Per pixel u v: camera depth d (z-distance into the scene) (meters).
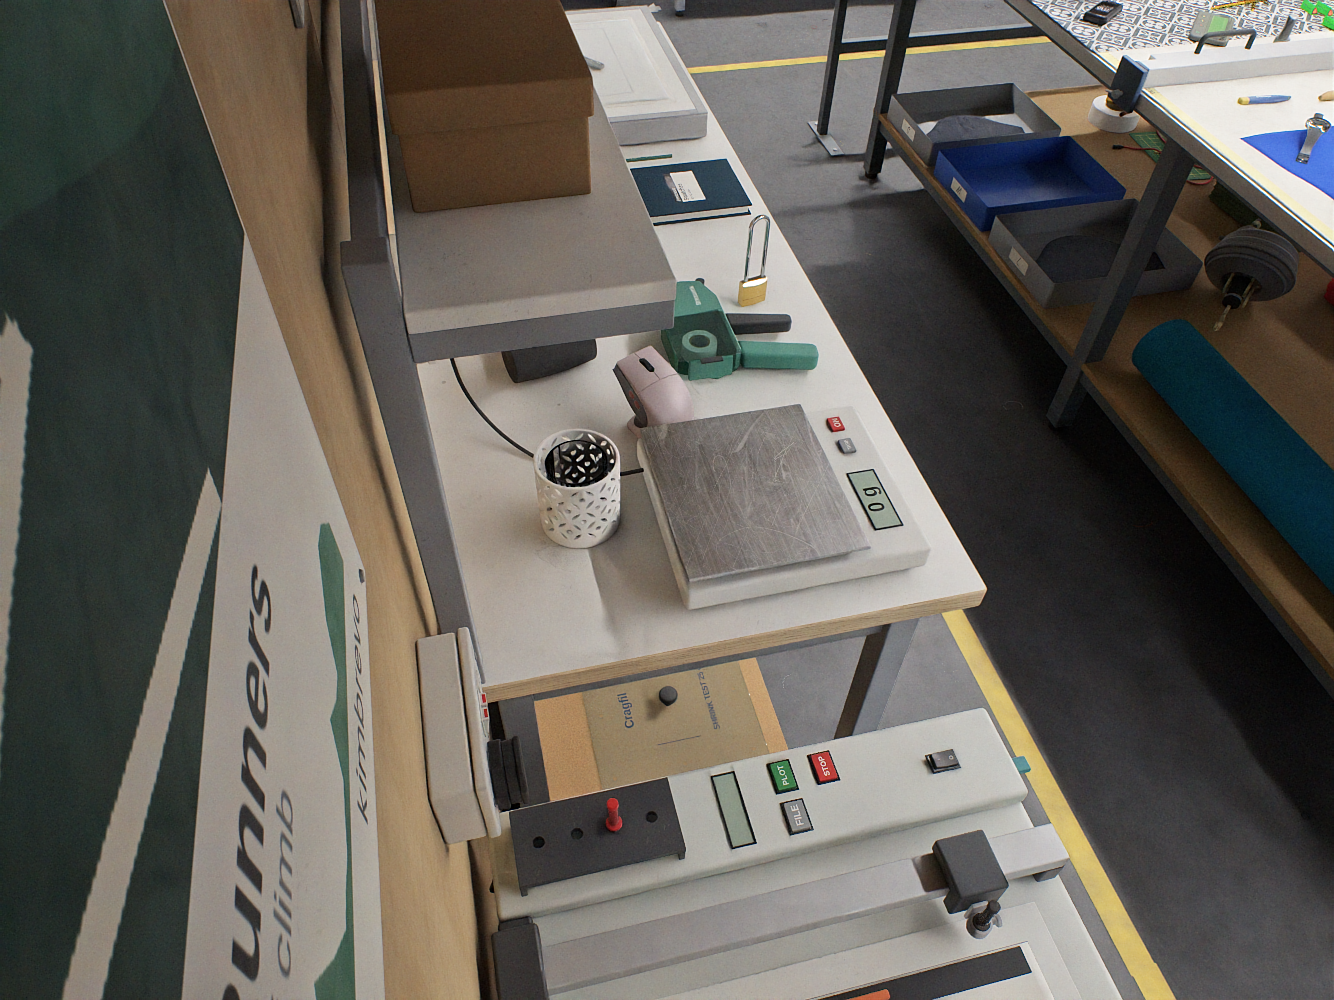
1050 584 2.194
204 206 0.306
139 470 0.210
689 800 0.968
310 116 0.672
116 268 0.217
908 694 1.995
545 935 0.902
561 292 0.638
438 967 0.592
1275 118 1.850
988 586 2.187
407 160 0.667
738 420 1.141
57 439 0.172
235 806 0.237
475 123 0.655
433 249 0.668
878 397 2.609
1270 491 1.948
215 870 0.215
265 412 0.344
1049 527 2.309
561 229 0.688
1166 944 1.673
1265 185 1.681
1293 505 1.903
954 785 0.985
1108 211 2.725
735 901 0.869
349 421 0.608
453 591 0.842
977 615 2.133
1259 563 1.938
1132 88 1.921
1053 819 1.820
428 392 1.252
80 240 0.199
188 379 0.258
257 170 0.441
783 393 1.264
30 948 0.136
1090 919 1.699
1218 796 1.858
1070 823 1.815
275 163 0.494
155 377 0.231
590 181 0.713
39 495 0.162
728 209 1.539
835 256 3.053
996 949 0.899
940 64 4.001
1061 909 0.927
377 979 0.372
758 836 0.945
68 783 0.155
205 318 0.285
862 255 3.059
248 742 0.256
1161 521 2.329
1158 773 1.888
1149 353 2.229
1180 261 2.583
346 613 0.440
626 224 0.694
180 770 0.205
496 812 0.730
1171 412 2.235
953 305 2.892
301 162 0.589
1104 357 2.364
